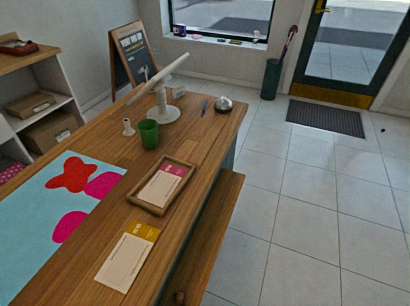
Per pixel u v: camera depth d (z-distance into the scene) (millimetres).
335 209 1716
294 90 2989
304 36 2561
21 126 1661
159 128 912
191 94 1127
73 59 2369
